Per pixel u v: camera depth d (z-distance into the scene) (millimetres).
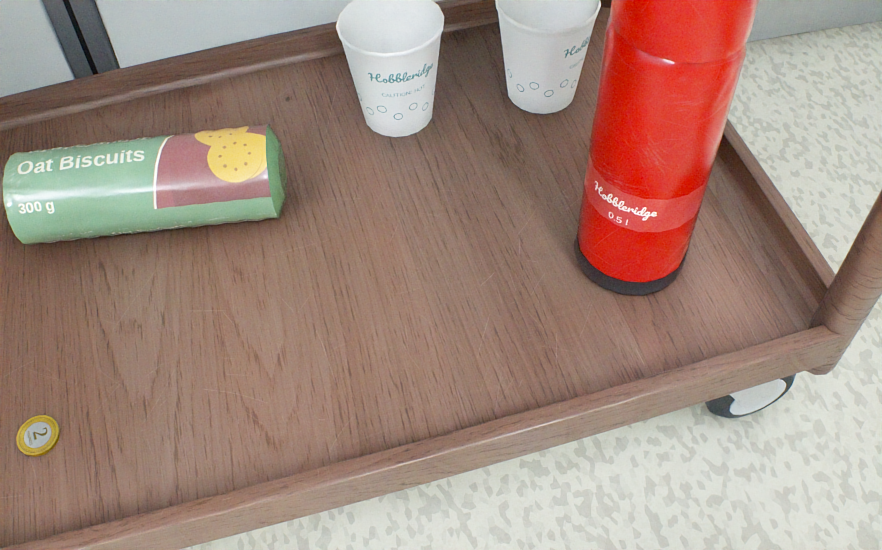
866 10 948
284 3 765
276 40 728
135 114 710
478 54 744
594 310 580
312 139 685
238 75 735
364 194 648
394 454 496
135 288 600
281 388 549
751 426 662
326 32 735
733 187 644
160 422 536
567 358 558
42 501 504
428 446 499
